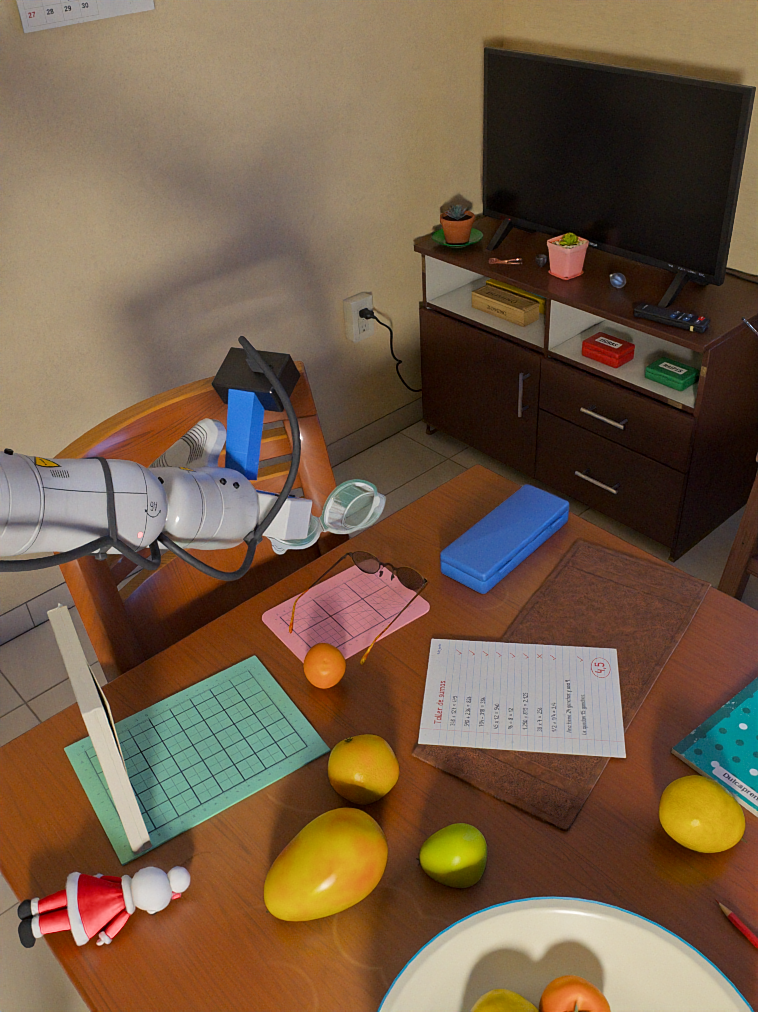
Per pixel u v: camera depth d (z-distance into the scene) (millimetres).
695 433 2139
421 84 2416
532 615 1159
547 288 2263
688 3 2117
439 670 1091
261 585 1356
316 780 981
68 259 1965
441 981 759
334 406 2698
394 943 834
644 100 2032
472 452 2822
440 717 1034
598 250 2440
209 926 855
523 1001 725
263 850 917
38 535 611
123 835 935
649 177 2108
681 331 2046
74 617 2318
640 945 765
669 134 2024
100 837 938
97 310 2062
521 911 783
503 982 778
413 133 2468
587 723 1016
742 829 873
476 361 2571
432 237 2525
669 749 989
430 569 1246
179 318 2216
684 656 1096
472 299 2585
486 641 1133
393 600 1196
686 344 2016
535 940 785
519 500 1301
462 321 2789
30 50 1737
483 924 777
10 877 906
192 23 1931
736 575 2171
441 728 1022
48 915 839
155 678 1111
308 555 1372
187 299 2209
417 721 1039
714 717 1010
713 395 2117
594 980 775
